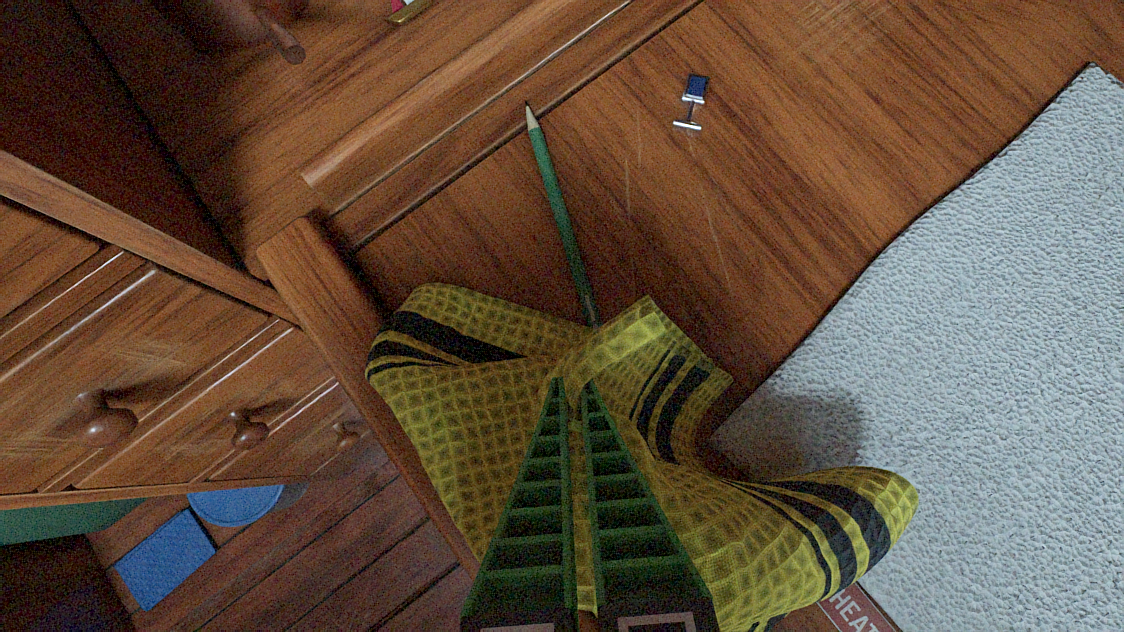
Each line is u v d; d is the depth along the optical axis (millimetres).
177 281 295
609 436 171
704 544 167
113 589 834
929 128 318
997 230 300
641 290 310
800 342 299
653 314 184
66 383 303
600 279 313
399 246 324
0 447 311
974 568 269
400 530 827
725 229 314
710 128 327
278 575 825
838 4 337
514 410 263
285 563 829
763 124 325
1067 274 293
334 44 354
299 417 544
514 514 150
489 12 351
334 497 843
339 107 345
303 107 346
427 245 323
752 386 296
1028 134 308
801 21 337
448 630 796
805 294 304
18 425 306
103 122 291
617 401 230
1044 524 271
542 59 343
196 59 358
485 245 321
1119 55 320
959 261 297
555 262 316
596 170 326
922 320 293
